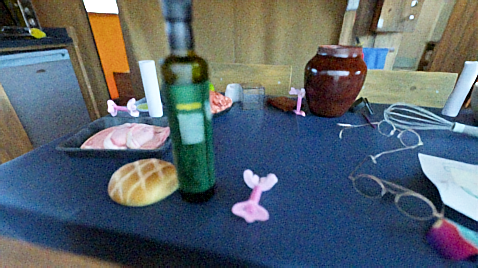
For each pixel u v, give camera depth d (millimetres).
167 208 351
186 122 284
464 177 430
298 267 267
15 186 393
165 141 525
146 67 623
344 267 266
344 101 646
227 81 1063
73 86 1864
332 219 336
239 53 1734
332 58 612
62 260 171
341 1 1439
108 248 336
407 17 1363
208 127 307
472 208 341
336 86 616
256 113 734
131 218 331
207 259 292
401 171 448
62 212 340
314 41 1582
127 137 514
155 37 1805
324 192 390
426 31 5296
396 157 496
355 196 382
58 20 1942
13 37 1708
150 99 667
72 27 1771
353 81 609
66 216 334
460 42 3199
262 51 1701
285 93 1020
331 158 490
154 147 497
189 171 321
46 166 453
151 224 321
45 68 1638
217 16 1647
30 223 355
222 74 1059
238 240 298
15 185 395
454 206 332
